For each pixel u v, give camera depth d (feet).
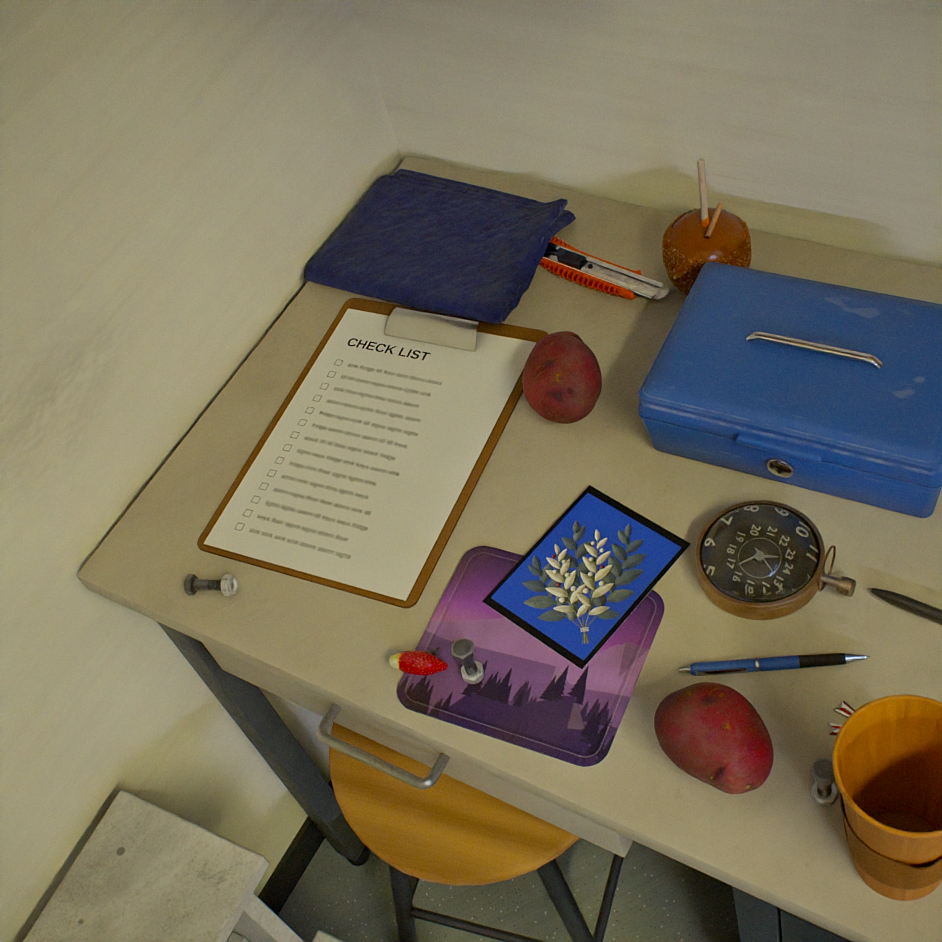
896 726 2.664
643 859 5.474
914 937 2.777
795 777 3.045
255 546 3.799
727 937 5.209
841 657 3.170
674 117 4.021
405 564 3.642
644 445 3.730
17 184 3.390
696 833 3.016
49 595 3.928
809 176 3.928
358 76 4.505
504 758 3.235
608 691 3.273
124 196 3.726
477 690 3.356
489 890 5.538
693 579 3.428
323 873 5.747
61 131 3.464
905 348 3.395
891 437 3.236
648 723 3.208
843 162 3.820
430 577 3.615
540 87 4.216
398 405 4.013
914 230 3.883
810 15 3.491
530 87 4.240
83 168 3.566
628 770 3.145
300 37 4.185
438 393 4.007
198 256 4.066
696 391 3.460
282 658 3.559
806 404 3.355
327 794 5.235
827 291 3.572
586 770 3.169
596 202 4.398
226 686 4.398
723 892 5.320
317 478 3.905
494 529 3.666
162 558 3.867
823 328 3.496
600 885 5.447
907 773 2.796
